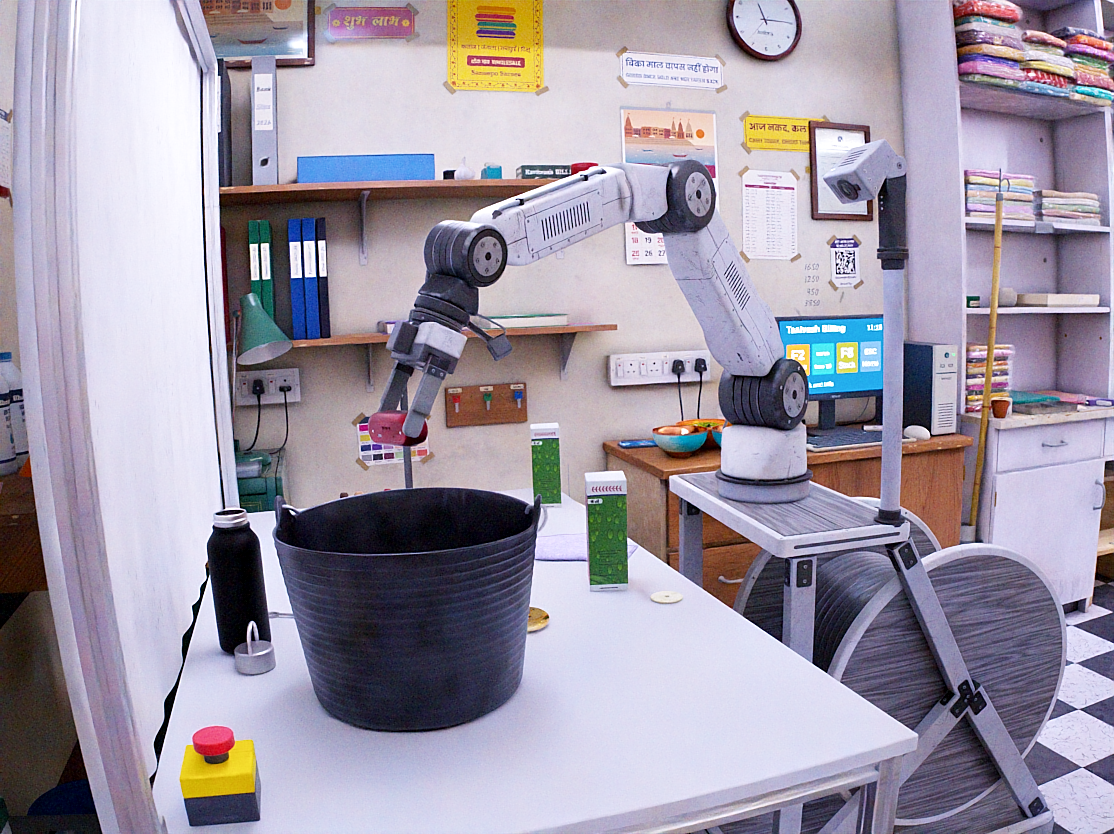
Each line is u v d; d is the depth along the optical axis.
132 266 0.990
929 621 1.411
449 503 1.157
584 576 1.453
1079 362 3.216
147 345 1.094
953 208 2.800
